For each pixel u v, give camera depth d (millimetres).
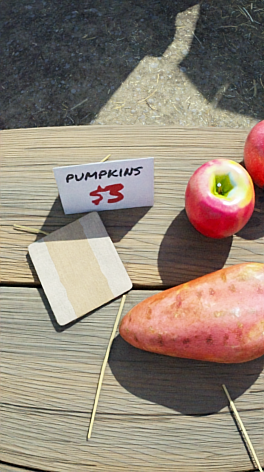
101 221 431
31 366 387
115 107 1571
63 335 398
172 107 1567
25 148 473
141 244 429
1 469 345
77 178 397
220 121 1542
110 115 1558
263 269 337
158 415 369
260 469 338
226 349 325
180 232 432
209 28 1740
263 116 1552
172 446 358
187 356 344
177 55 1670
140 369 385
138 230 434
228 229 376
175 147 468
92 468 350
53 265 414
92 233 427
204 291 339
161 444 359
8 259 426
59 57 1683
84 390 379
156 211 441
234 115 1552
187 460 352
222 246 426
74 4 1832
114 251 421
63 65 1663
